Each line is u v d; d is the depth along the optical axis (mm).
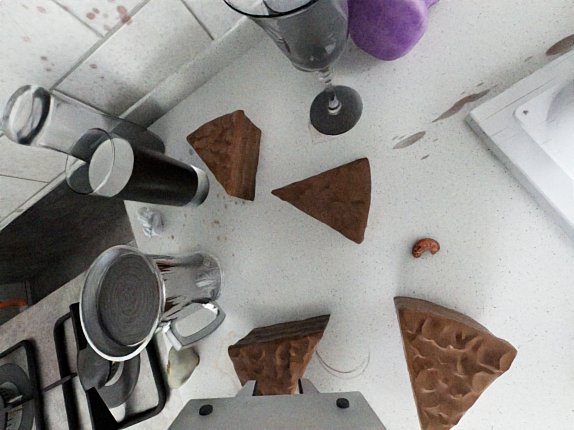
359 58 321
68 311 474
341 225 234
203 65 368
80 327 414
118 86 345
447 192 267
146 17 288
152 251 385
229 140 285
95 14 265
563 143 212
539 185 228
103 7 262
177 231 375
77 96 332
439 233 264
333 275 293
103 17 270
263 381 236
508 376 229
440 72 287
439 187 270
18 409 468
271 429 97
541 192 228
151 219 363
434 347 196
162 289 227
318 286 296
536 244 236
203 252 349
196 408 115
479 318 242
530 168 232
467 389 186
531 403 222
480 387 183
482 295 244
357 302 280
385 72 307
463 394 186
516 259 240
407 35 254
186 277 268
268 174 339
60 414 444
